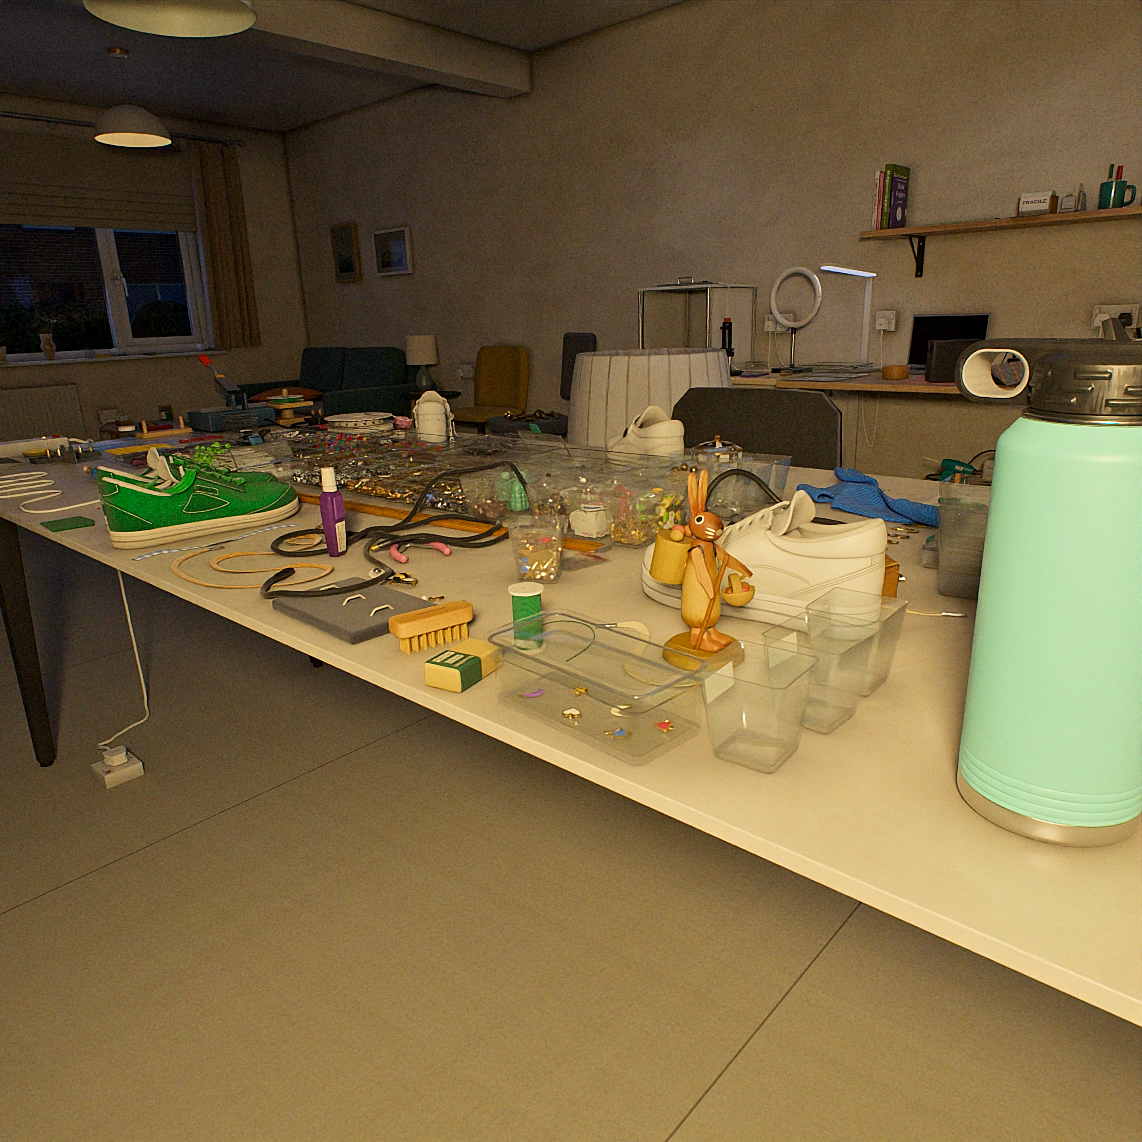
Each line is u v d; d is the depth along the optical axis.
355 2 3.866
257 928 1.489
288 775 1.989
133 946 1.456
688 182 4.234
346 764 2.029
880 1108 1.115
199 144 5.805
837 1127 1.091
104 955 1.437
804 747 0.538
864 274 3.581
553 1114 1.123
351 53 3.952
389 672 0.675
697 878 1.578
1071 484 0.382
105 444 2.079
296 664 2.634
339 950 1.430
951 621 0.740
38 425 5.498
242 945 1.449
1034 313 3.346
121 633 2.956
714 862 1.622
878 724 0.564
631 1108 1.127
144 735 2.210
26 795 1.943
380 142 5.726
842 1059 1.189
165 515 1.092
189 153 5.841
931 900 0.397
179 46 4.383
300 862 1.667
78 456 1.859
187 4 1.674
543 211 4.912
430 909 1.521
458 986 1.344
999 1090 1.134
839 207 3.760
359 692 2.419
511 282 5.222
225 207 6.043
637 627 0.748
